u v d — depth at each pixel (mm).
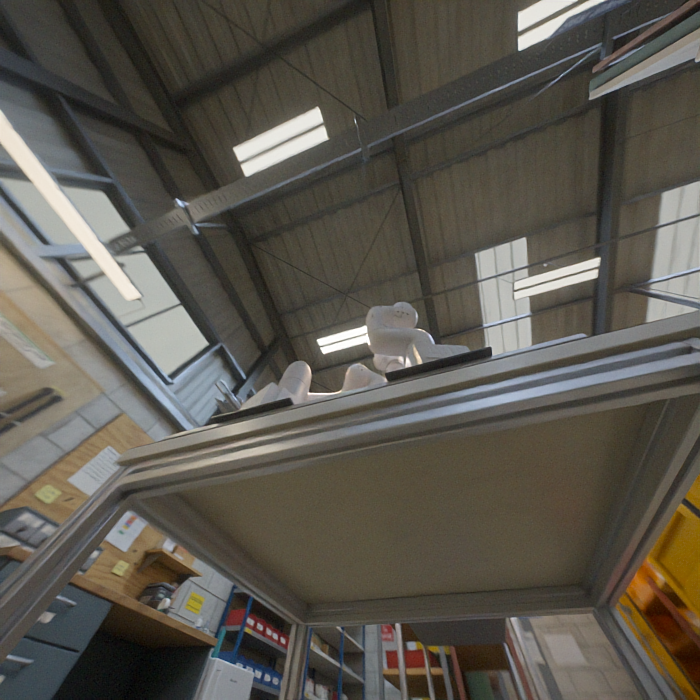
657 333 291
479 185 4527
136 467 428
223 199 2062
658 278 4845
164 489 404
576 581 650
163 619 1437
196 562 2310
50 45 2392
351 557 619
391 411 339
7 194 1729
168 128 3759
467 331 5369
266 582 676
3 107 1929
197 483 392
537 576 642
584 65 3703
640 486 401
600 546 530
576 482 433
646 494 381
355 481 453
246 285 4808
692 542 1942
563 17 2369
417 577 670
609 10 1346
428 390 339
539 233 4743
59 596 1088
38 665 991
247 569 625
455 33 3575
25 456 1478
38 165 1477
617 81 652
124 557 1785
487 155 4353
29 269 1695
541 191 4506
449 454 406
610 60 656
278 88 3871
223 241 4471
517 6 3429
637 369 269
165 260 2902
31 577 297
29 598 298
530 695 1301
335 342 4273
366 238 5012
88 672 1475
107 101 2648
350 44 3610
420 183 4583
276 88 3880
